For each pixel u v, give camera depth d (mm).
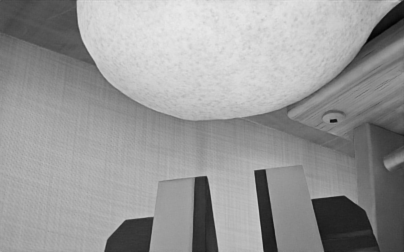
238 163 489
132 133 466
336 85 343
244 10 220
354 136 372
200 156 480
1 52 436
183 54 227
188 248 98
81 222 424
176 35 225
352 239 103
